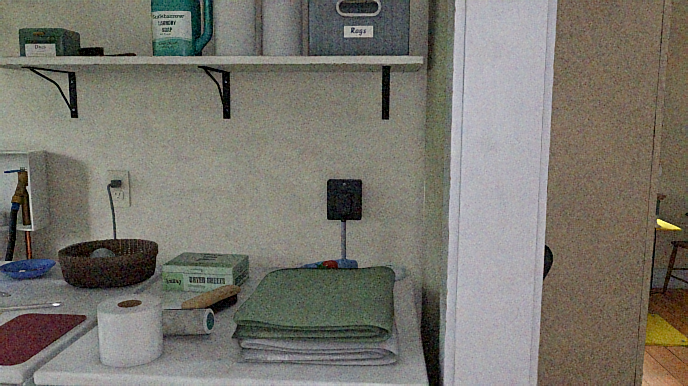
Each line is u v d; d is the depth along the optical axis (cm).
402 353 106.7
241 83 171.3
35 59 144.9
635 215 144.5
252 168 174.6
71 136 176.9
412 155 170.9
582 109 141.8
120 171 176.9
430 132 152.0
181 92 172.8
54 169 178.7
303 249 177.0
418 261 175.2
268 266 178.5
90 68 157.8
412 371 99.3
